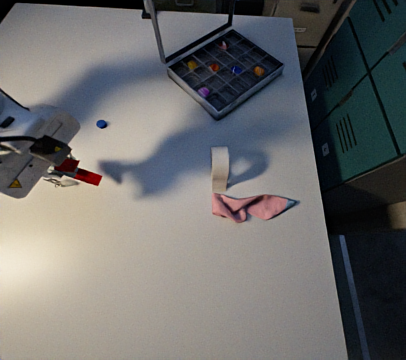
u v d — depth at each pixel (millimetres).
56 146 314
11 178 318
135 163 543
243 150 563
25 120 266
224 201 489
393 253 1233
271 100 635
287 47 733
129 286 430
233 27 774
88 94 634
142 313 411
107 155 551
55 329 399
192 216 489
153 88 648
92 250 456
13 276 434
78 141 567
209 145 568
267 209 491
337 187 681
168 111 612
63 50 710
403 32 451
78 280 433
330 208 1017
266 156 557
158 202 502
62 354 384
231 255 456
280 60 706
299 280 439
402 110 444
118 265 445
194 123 597
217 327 404
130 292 425
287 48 731
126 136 576
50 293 423
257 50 690
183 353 387
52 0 1650
